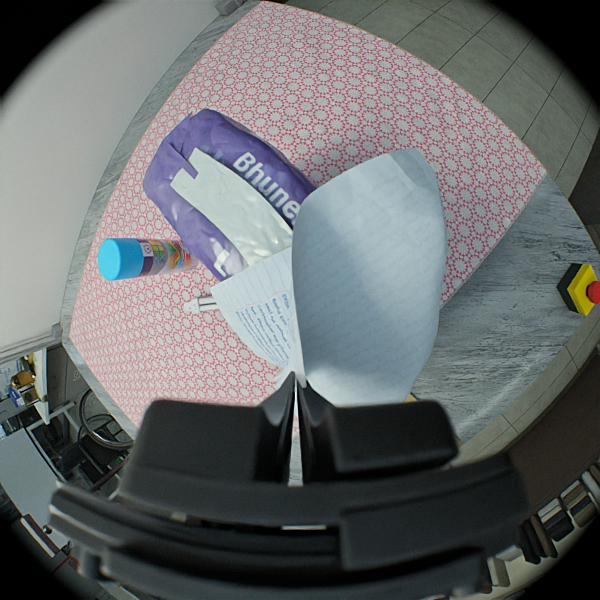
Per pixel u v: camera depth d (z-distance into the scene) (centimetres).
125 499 265.7
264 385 49.1
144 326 54.6
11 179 26.3
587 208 60.9
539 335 33.5
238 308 17.9
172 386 56.2
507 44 60.9
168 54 35.6
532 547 54.6
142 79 36.8
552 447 83.9
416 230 13.3
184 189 16.1
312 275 14.6
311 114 36.1
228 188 15.1
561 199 27.2
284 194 15.2
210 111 15.4
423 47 80.6
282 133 38.0
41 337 61.4
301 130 37.2
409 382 14.0
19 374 74.7
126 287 53.8
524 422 109.3
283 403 8.7
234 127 15.3
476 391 38.9
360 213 13.3
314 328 15.6
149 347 55.5
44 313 59.1
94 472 136.7
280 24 31.7
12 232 34.1
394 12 75.9
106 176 49.6
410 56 28.5
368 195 13.2
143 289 52.3
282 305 15.7
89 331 62.4
